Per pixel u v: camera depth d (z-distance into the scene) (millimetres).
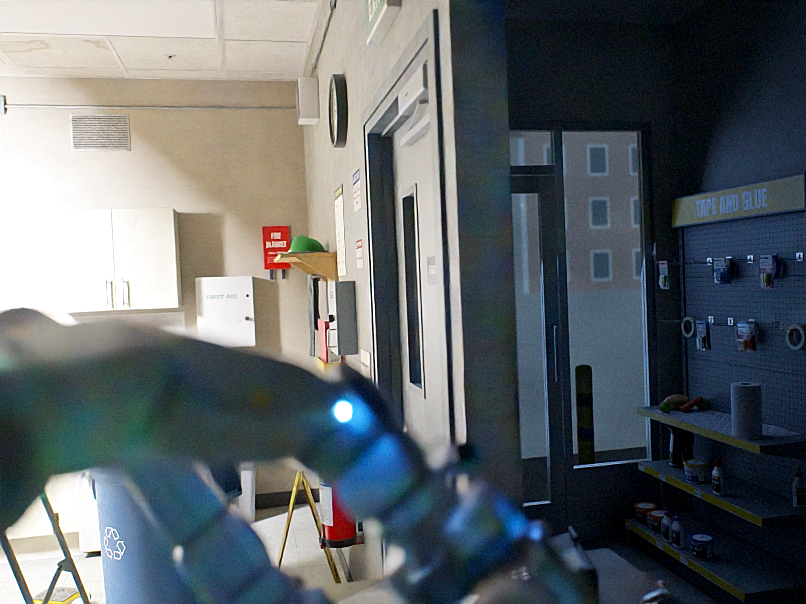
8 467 289
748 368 3571
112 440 341
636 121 4118
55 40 3980
